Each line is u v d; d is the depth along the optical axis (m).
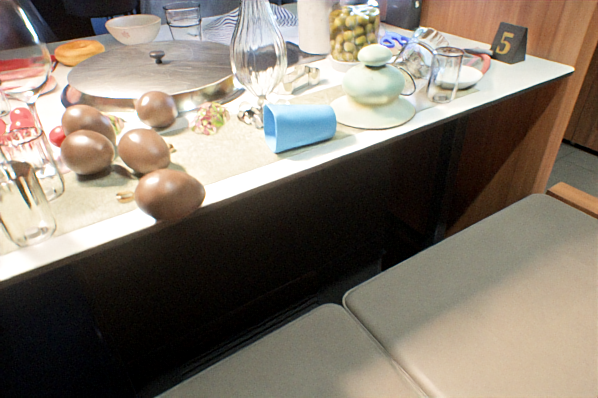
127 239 0.496
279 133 0.599
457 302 0.752
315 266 1.025
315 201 0.918
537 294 0.766
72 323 1.300
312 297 1.089
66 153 0.558
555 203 0.970
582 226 0.902
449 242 0.875
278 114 0.595
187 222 0.762
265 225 0.870
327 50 0.982
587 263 0.823
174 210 0.479
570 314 0.729
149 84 0.772
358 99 0.688
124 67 0.849
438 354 0.667
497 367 0.651
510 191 1.102
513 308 0.742
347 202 0.978
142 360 0.860
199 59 0.880
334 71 0.910
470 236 0.887
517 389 0.622
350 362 0.659
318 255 1.011
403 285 0.782
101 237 0.487
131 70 0.834
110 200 0.544
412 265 0.824
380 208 1.058
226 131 0.693
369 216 1.049
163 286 0.801
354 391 0.623
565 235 0.885
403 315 0.728
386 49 0.674
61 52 0.959
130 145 0.557
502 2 0.960
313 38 0.973
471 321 0.721
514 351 0.675
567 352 0.669
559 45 0.889
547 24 0.895
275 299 1.007
